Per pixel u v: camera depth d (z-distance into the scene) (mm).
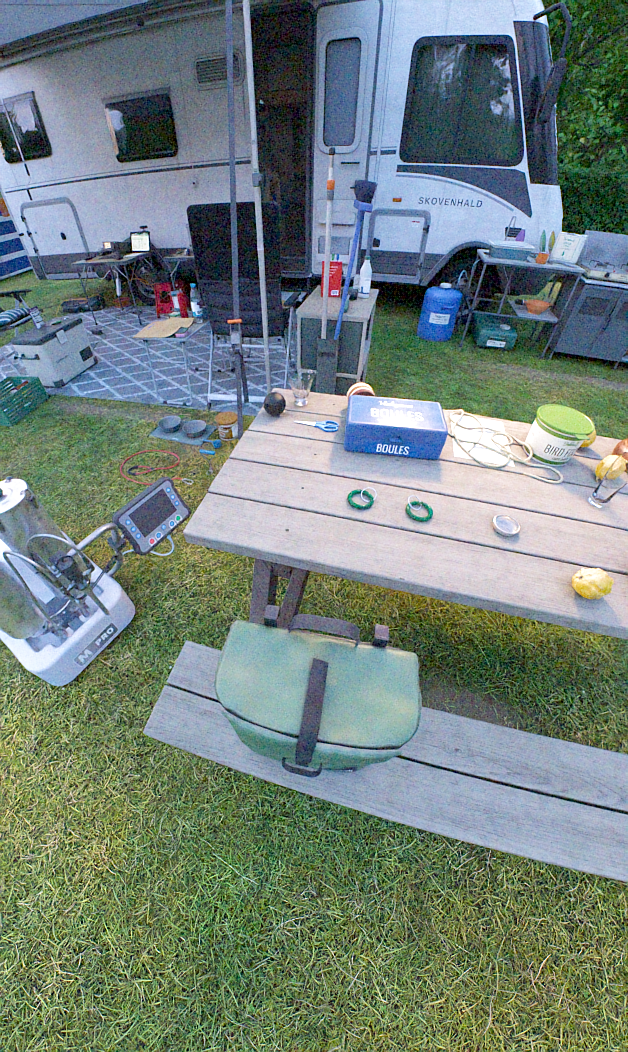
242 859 922
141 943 799
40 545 1002
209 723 782
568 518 781
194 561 1635
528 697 1180
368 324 2287
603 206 4846
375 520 786
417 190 2959
